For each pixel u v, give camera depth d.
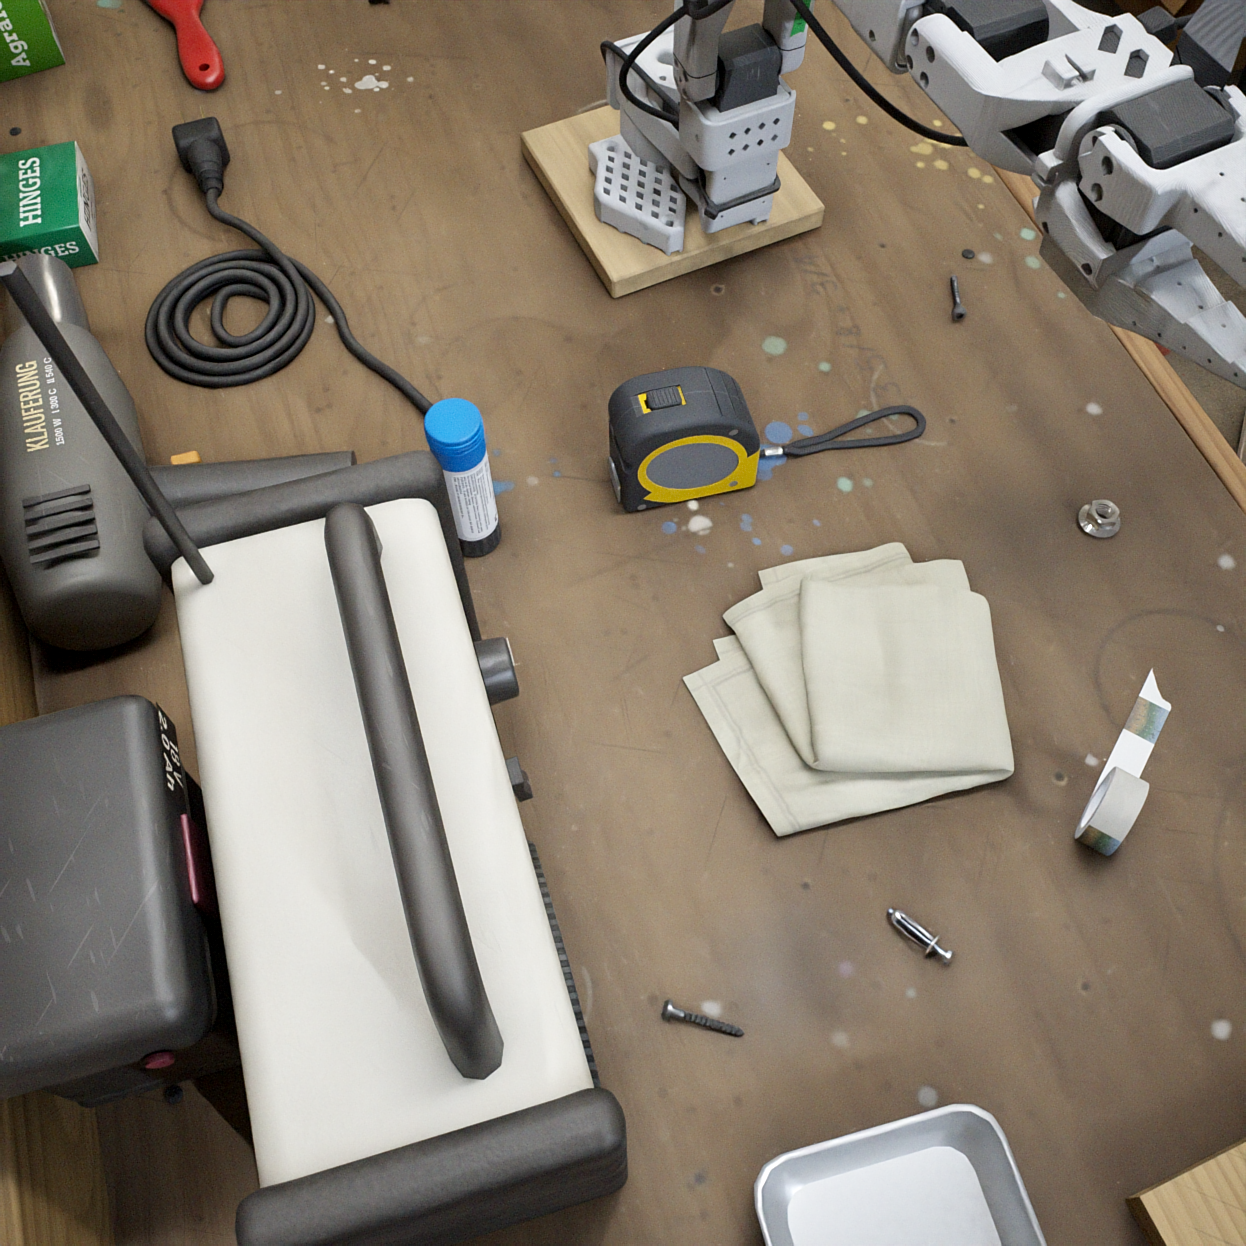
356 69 0.796
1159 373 0.665
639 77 0.658
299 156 0.757
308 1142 0.343
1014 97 0.379
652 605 0.598
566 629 0.593
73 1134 0.458
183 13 0.809
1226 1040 0.496
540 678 0.580
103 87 0.792
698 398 0.578
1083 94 0.376
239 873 0.382
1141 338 0.677
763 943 0.518
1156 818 0.542
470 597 0.532
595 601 0.600
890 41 0.421
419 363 0.674
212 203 0.714
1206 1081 0.488
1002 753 0.536
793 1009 0.505
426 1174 0.333
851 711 0.543
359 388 0.666
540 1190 0.367
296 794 0.394
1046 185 0.374
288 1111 0.347
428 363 0.674
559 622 0.594
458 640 0.423
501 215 0.729
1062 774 0.553
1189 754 0.557
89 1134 0.473
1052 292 0.694
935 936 0.519
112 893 0.373
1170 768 0.554
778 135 0.613
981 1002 0.505
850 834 0.541
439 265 0.710
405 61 0.799
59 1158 0.439
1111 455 0.638
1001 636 0.588
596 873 0.534
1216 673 0.576
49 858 0.379
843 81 0.784
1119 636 0.587
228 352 0.665
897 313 0.687
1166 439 0.643
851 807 0.537
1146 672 0.577
